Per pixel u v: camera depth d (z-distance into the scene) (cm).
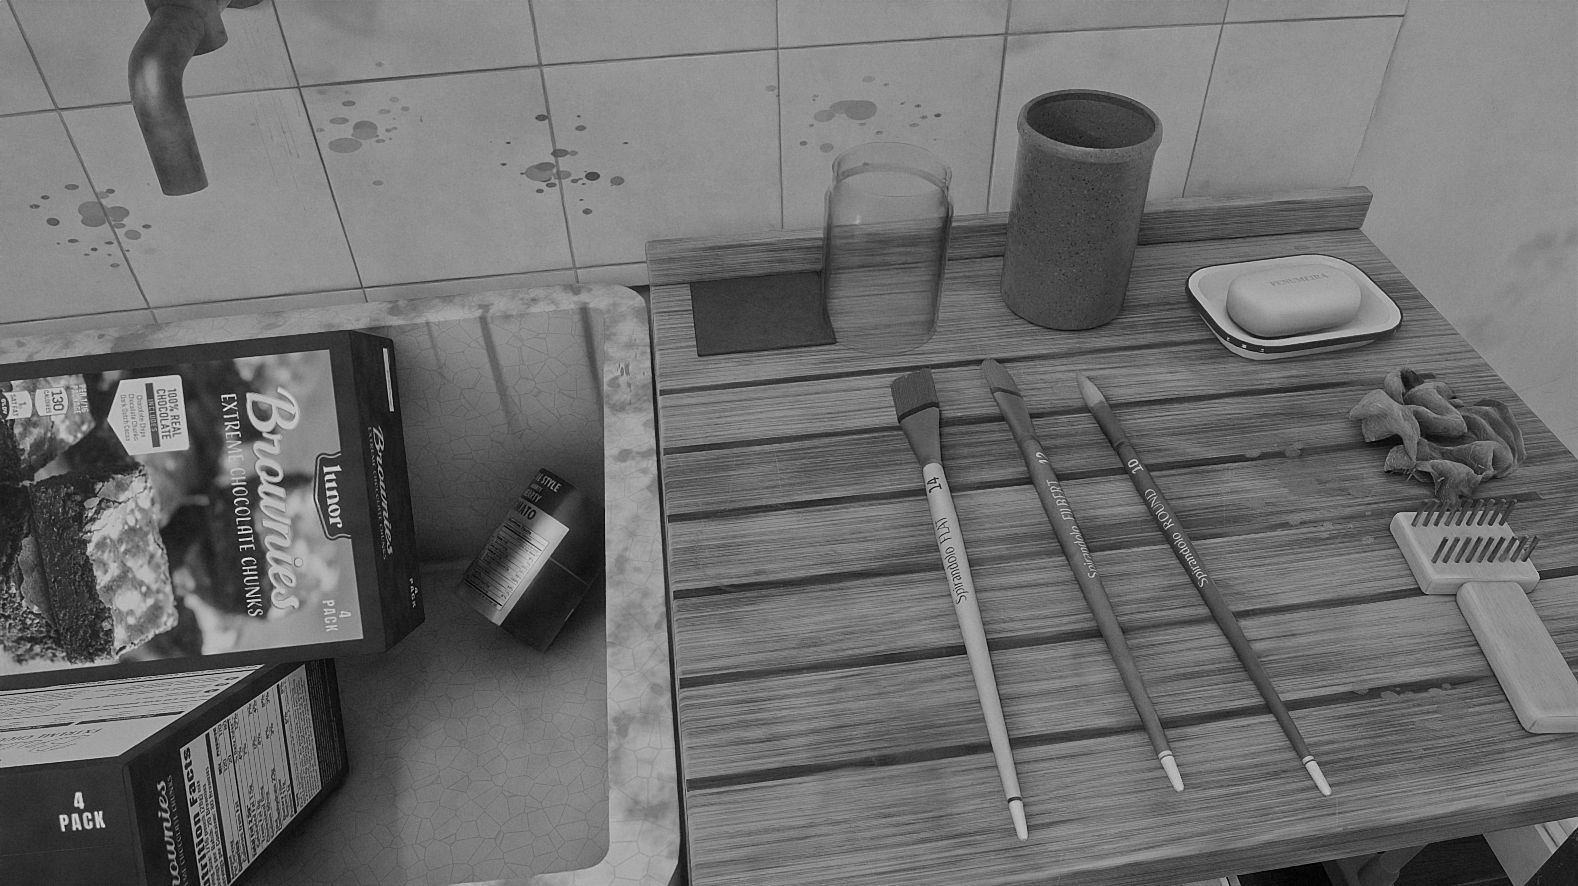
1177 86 75.6
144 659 65.2
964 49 71.9
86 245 72.5
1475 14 75.9
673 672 58.8
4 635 64.4
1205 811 47.0
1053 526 58.7
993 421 66.0
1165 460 63.3
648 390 68.7
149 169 69.7
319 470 65.7
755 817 47.2
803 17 69.1
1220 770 48.4
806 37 70.0
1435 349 70.8
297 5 64.3
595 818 72.9
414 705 79.7
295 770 66.1
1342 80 76.8
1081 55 73.2
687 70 70.4
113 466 64.5
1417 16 75.5
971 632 53.0
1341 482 61.6
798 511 60.8
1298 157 80.7
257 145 69.7
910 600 56.0
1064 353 70.8
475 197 74.3
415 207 74.2
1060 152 64.3
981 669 51.5
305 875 70.0
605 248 78.3
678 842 46.4
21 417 63.9
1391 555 57.6
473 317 75.0
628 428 66.1
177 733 52.0
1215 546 58.3
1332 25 73.9
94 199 70.5
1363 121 79.3
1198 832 46.3
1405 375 66.1
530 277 79.0
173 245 73.5
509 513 80.7
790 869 45.4
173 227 72.6
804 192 77.4
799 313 74.0
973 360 70.4
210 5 55.1
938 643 53.9
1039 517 60.1
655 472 63.2
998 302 75.2
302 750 67.6
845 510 60.8
